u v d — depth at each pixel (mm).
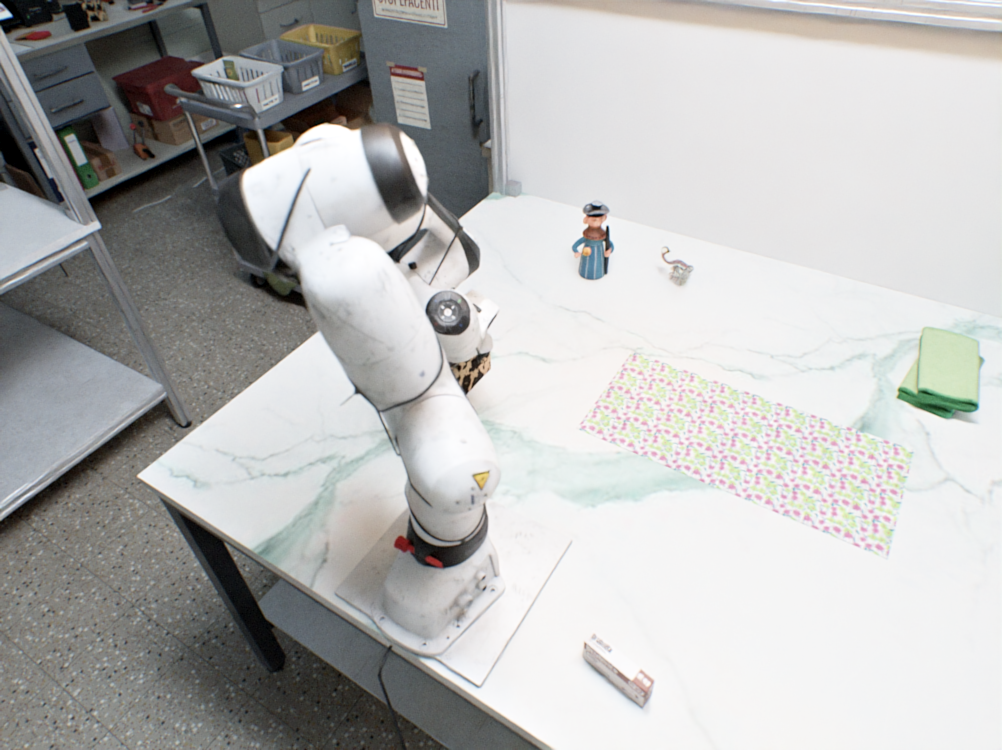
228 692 1809
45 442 2195
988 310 1529
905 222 1514
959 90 1322
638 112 1701
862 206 1543
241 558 2110
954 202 1439
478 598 1057
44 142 1790
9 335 2622
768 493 1199
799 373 1422
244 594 1601
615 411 1362
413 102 2427
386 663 1606
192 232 3596
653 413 1354
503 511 1187
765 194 1648
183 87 3863
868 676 965
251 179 679
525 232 1884
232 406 1425
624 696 958
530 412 1373
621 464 1264
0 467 2125
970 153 1373
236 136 4365
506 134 1940
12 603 2034
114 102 4033
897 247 1555
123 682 1842
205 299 3141
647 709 944
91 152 3629
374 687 1566
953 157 1392
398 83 2414
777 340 1502
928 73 1332
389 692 1557
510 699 962
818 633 1013
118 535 2195
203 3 3667
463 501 796
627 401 1381
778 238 1696
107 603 2018
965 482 1201
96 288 3246
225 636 1924
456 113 2353
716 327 1544
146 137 4029
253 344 2882
